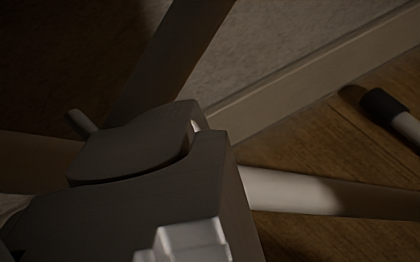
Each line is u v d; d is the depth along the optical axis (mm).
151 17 737
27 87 714
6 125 736
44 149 301
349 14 923
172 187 96
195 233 84
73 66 727
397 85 1016
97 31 711
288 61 925
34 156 296
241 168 414
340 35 947
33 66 698
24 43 672
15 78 697
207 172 98
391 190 562
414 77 1022
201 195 91
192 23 397
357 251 888
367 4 929
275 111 971
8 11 637
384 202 542
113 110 437
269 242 900
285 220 915
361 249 889
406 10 970
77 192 101
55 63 711
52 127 775
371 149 963
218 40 820
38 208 98
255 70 900
